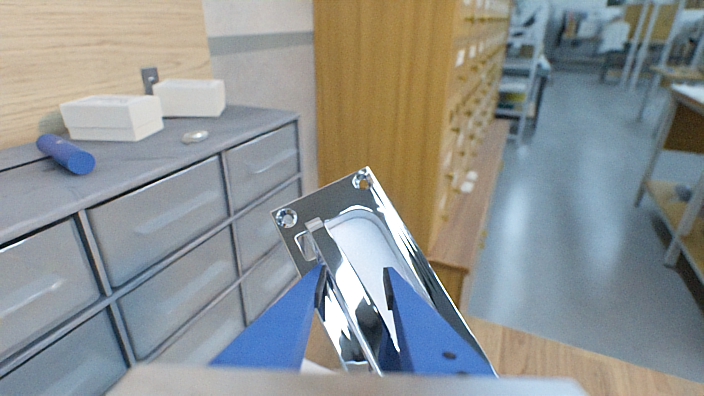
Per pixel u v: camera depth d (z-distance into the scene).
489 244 2.381
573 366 0.483
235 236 0.399
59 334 0.246
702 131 2.569
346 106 0.903
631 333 1.710
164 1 0.473
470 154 1.502
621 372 0.475
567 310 1.845
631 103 6.394
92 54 0.407
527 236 2.470
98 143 0.350
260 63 0.718
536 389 0.065
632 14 7.676
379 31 0.802
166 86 0.424
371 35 0.813
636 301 1.905
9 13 0.335
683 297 1.933
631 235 2.487
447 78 0.782
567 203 2.914
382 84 0.845
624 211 2.797
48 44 0.368
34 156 0.317
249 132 0.388
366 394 0.062
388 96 0.850
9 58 0.342
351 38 0.834
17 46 0.345
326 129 0.952
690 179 3.365
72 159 0.272
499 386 0.065
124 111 0.342
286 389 0.063
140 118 0.357
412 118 0.847
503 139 1.913
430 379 0.067
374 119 0.886
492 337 0.527
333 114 0.927
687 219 2.042
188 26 0.513
